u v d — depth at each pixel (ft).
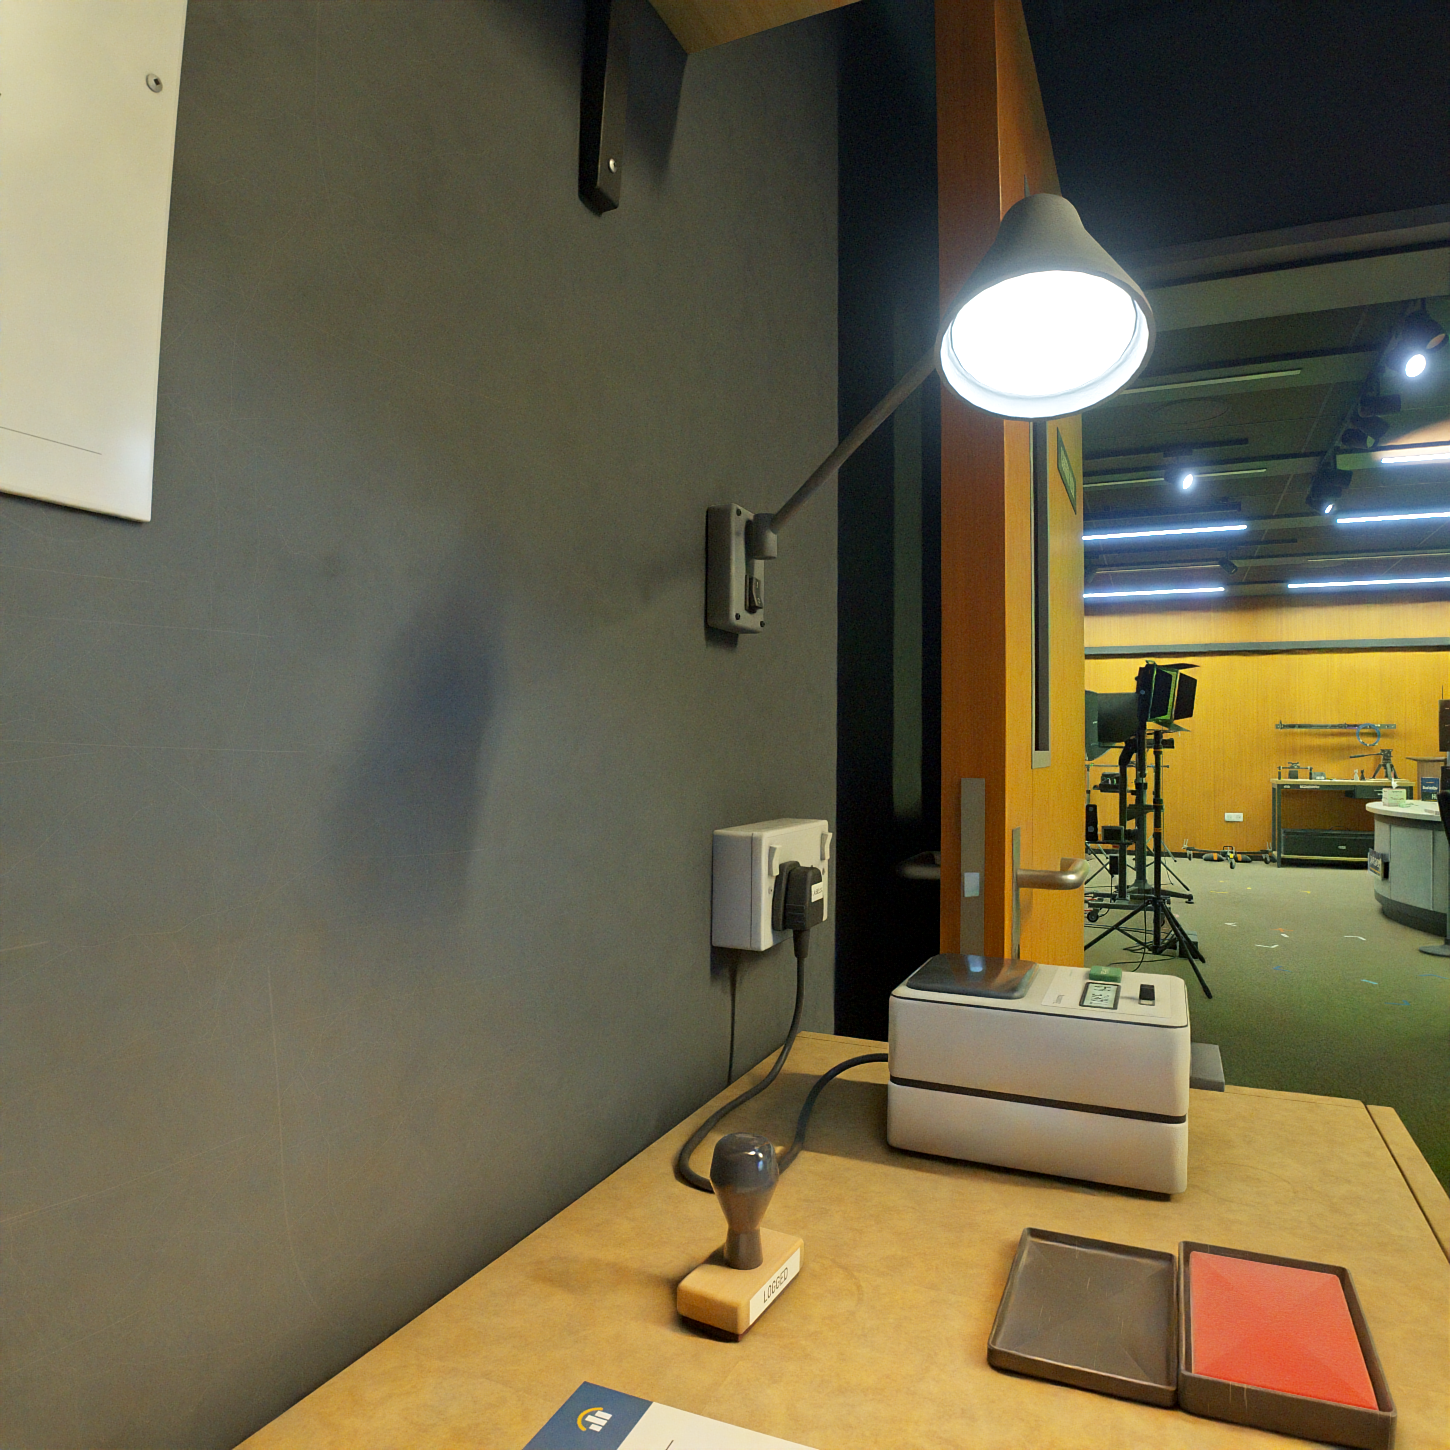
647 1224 1.593
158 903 1.029
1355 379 13.204
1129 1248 1.461
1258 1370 1.118
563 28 1.737
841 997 3.218
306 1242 1.200
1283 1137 1.938
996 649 2.947
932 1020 1.849
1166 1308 1.318
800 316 2.890
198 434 1.074
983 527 2.976
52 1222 0.912
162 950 1.032
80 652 0.953
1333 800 30.996
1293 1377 1.101
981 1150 1.800
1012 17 3.383
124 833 0.994
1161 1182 1.663
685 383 2.192
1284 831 30.386
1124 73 5.873
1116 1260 1.453
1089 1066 1.724
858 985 3.395
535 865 1.664
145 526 1.017
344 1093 1.266
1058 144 6.040
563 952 1.739
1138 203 5.823
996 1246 1.522
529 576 1.652
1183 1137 1.662
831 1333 1.288
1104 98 5.923
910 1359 1.229
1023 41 3.663
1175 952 17.463
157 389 1.027
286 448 1.188
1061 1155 1.738
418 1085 1.394
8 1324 0.867
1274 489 19.350
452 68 1.460
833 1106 2.142
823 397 3.079
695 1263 1.470
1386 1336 1.243
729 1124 2.034
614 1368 1.206
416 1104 1.390
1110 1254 1.469
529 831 1.649
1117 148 5.883
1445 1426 1.057
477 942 1.521
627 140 1.953
